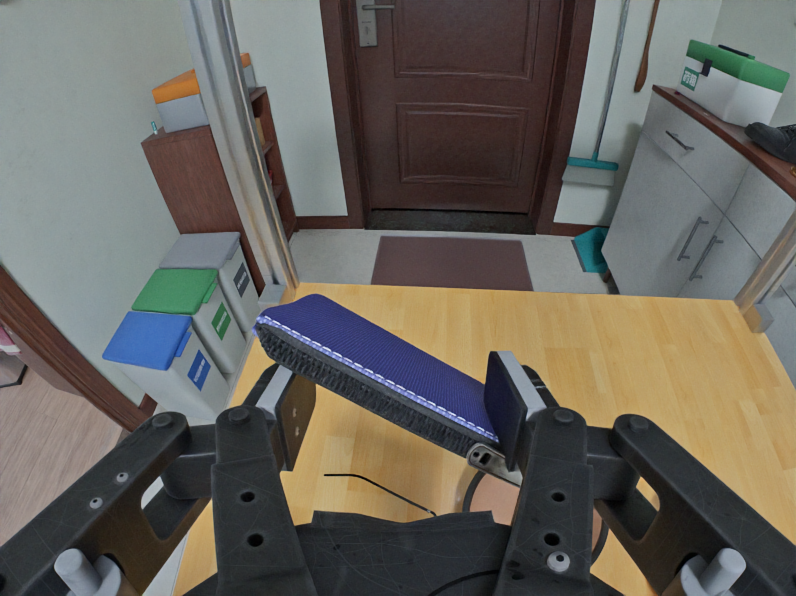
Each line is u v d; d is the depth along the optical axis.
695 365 0.439
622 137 1.387
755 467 0.317
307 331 0.112
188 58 1.223
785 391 0.381
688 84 0.843
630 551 0.060
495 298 0.555
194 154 1.077
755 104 0.661
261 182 0.443
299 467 0.384
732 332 0.473
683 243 0.892
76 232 0.828
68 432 1.083
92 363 0.901
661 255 1.016
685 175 0.856
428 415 0.101
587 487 0.050
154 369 0.891
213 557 0.303
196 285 1.092
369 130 1.683
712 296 0.758
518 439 0.087
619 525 0.065
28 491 0.884
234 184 0.418
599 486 0.072
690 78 0.827
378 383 0.101
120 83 0.897
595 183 1.528
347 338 0.126
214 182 1.159
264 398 0.087
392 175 1.860
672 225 0.946
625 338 0.486
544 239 1.801
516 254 1.719
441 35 1.317
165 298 1.056
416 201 1.966
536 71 1.384
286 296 0.543
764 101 0.646
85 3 0.665
